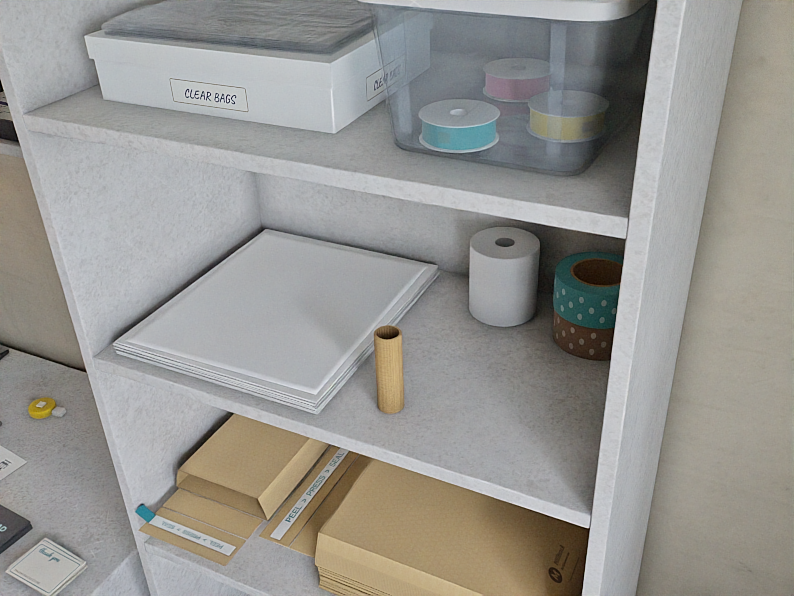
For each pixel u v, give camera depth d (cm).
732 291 104.8
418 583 105.5
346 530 111.3
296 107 81.0
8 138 120.9
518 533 109.9
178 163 112.2
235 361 100.3
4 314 184.7
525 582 103.6
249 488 118.8
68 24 91.4
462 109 76.7
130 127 83.9
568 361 101.1
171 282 116.1
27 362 182.5
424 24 93.6
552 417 92.3
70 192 96.5
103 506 144.8
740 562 125.5
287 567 118.3
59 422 164.6
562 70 95.4
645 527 125.2
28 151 90.9
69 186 96.1
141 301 111.3
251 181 128.2
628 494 90.3
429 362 101.9
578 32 95.6
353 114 83.2
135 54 86.2
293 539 116.2
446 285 117.4
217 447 126.4
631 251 64.1
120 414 112.4
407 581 106.1
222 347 102.9
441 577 104.3
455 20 101.6
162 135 81.7
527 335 106.1
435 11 102.2
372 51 83.6
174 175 112.0
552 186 68.5
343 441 91.0
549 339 105.2
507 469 85.6
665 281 78.9
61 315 175.0
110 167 101.2
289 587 115.3
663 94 57.3
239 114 84.5
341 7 95.6
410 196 70.9
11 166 157.9
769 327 105.0
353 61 80.4
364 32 85.7
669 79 56.6
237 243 128.4
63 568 131.6
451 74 95.7
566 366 100.2
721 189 99.1
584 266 103.2
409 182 70.3
